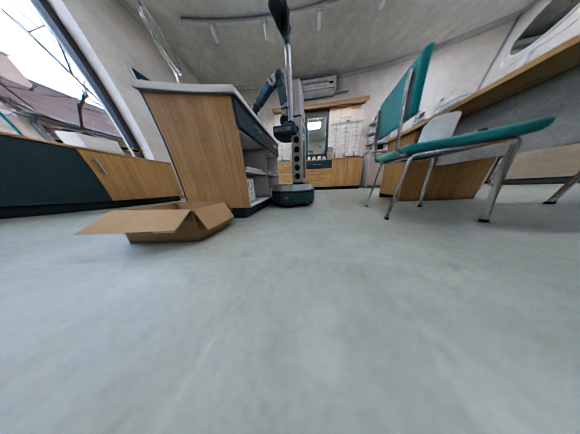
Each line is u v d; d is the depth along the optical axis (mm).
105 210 1535
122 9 2265
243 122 924
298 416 184
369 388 202
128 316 327
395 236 636
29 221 1180
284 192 1336
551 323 309
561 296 369
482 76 3047
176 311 318
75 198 1446
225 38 2435
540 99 918
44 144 1372
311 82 3042
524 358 254
